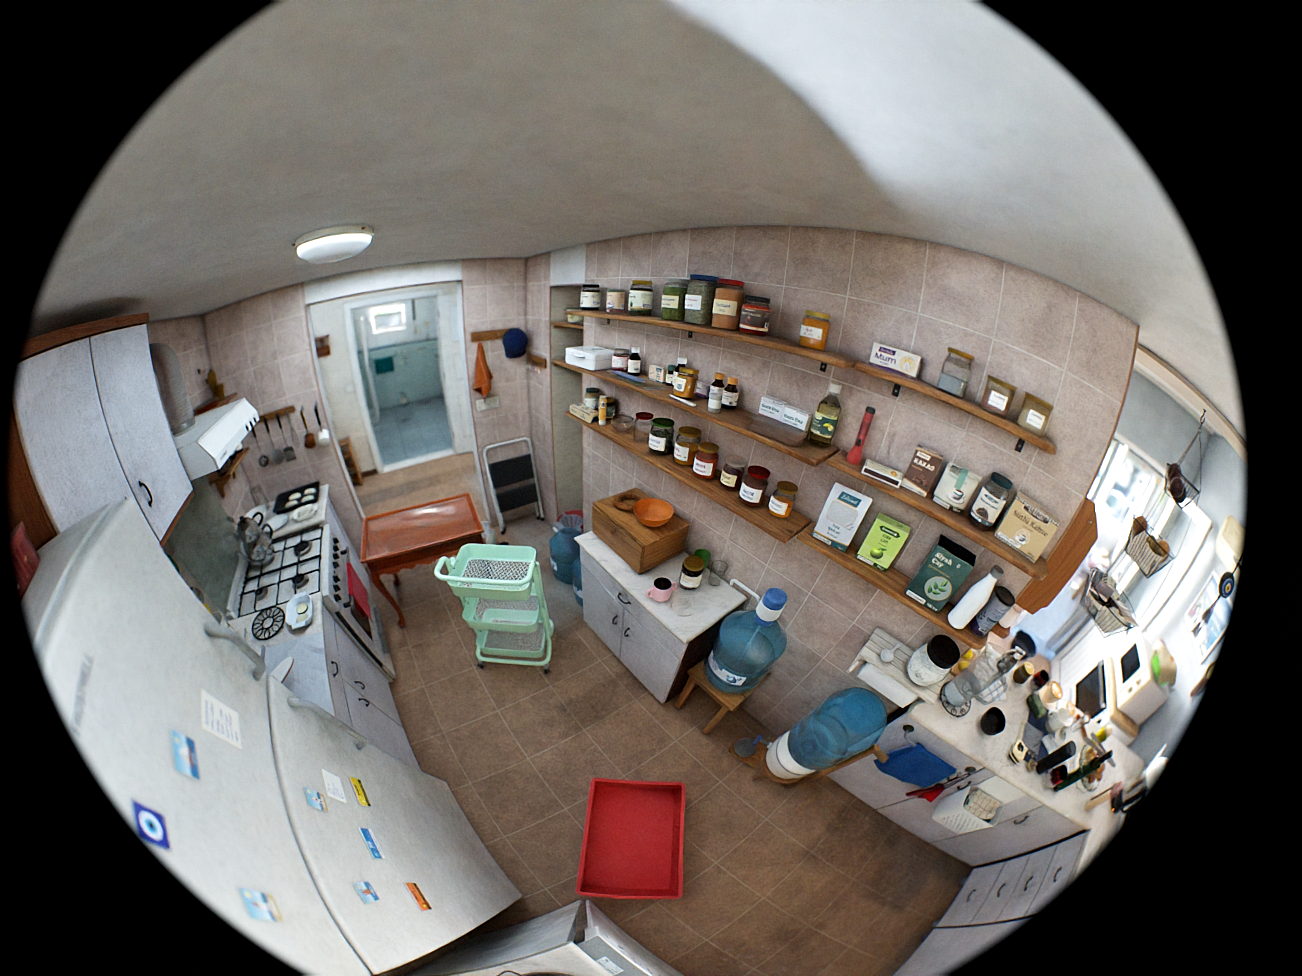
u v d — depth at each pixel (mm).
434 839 540
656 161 450
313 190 306
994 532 537
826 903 459
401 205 562
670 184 576
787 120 235
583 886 679
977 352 506
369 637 1407
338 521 1857
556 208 807
